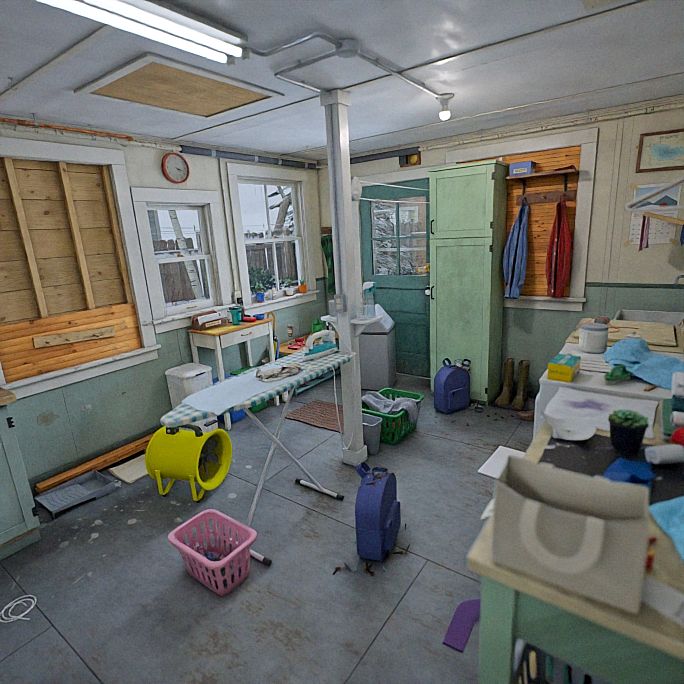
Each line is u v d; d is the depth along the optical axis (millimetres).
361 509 2049
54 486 2840
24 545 2366
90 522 2551
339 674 1595
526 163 3401
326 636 1748
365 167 4453
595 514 869
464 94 2629
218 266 3835
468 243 3574
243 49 1699
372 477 2139
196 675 1622
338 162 2500
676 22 1796
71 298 2964
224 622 1838
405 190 4258
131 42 1693
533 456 1316
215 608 1910
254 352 4323
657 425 1463
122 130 3009
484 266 3541
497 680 973
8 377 2665
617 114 3076
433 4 1536
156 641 1769
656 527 990
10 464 2214
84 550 2320
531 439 3218
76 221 2902
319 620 1821
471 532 2287
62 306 2924
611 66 2283
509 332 3987
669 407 1509
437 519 2403
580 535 811
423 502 2558
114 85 2130
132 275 3211
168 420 1784
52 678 1642
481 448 3131
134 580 2094
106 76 1991
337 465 3015
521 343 3946
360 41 1803
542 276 3706
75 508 2696
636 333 2471
